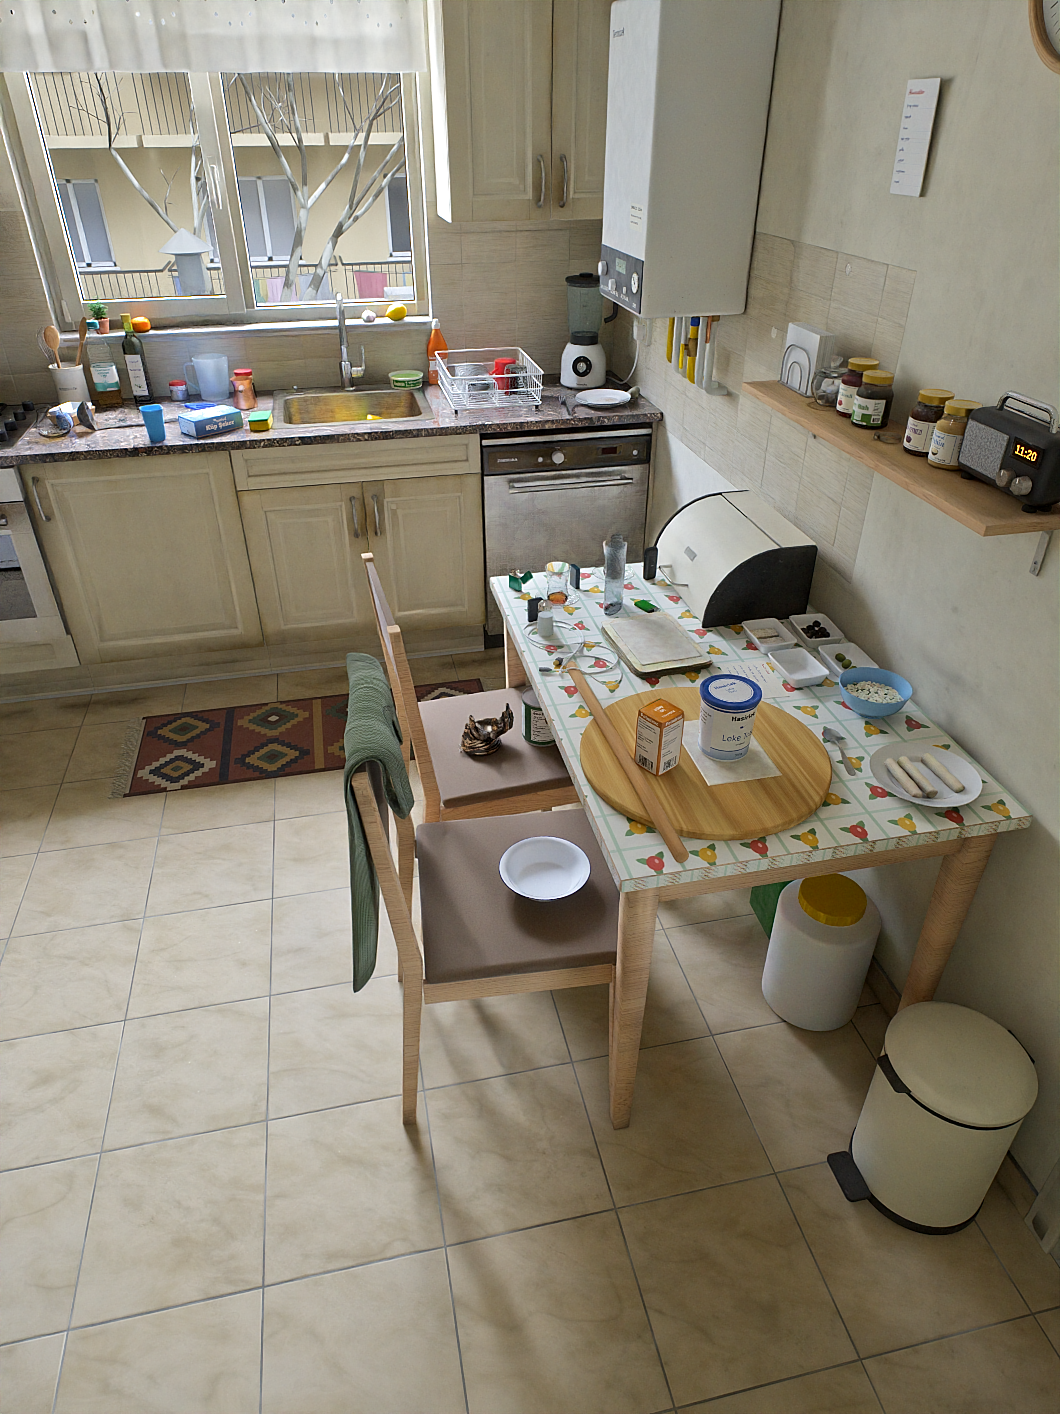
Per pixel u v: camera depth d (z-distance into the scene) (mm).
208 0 2625
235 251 3152
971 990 1813
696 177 2207
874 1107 1688
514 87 2746
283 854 2588
